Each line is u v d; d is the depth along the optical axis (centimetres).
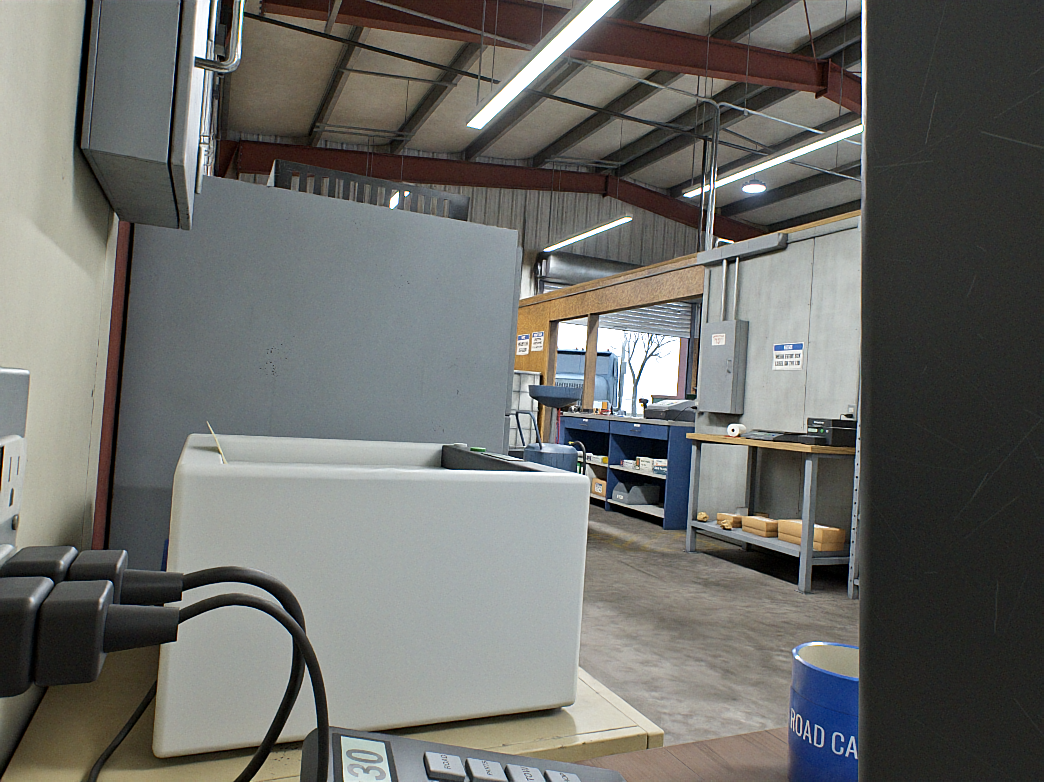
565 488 66.1
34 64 46.5
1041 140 8.0
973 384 8.8
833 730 49.1
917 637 9.5
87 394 77.8
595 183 1201.1
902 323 9.7
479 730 62.3
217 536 53.9
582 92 881.7
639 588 406.3
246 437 87.6
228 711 54.3
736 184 1191.4
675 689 260.6
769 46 774.5
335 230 114.4
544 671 65.4
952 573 9.0
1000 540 8.4
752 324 567.2
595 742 61.9
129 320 102.5
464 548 62.1
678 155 1119.9
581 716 66.5
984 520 8.6
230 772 52.8
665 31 694.5
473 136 1039.2
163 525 104.5
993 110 8.5
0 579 21.7
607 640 310.7
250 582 27.5
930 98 9.3
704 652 303.7
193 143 77.7
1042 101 8.0
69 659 20.4
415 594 60.3
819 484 494.4
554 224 1181.1
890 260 9.9
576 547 66.6
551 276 1134.5
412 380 119.9
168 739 52.6
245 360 109.0
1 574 23.5
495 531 63.3
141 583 26.0
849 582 417.9
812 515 423.7
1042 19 8.0
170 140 89.3
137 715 55.1
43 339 55.2
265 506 55.3
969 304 8.8
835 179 1080.3
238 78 811.8
